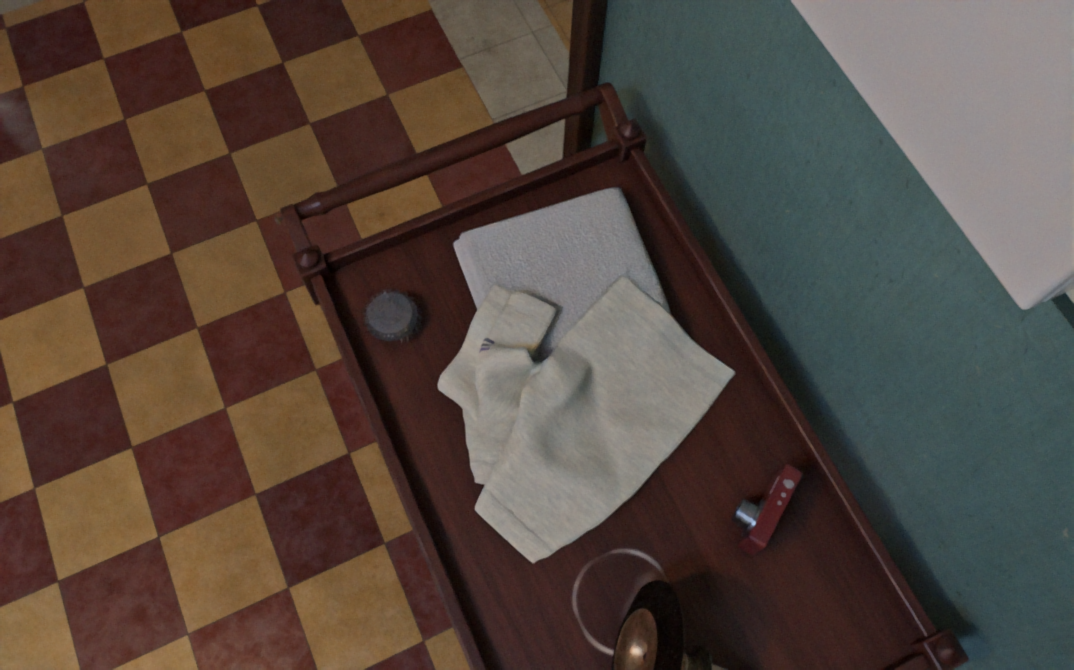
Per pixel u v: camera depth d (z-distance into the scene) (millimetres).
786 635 915
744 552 947
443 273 1075
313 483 1753
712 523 959
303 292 1915
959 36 436
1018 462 764
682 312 1055
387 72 2142
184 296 1910
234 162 2042
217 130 2076
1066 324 647
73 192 2010
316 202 1063
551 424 967
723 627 918
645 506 966
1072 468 703
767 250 1043
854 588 933
